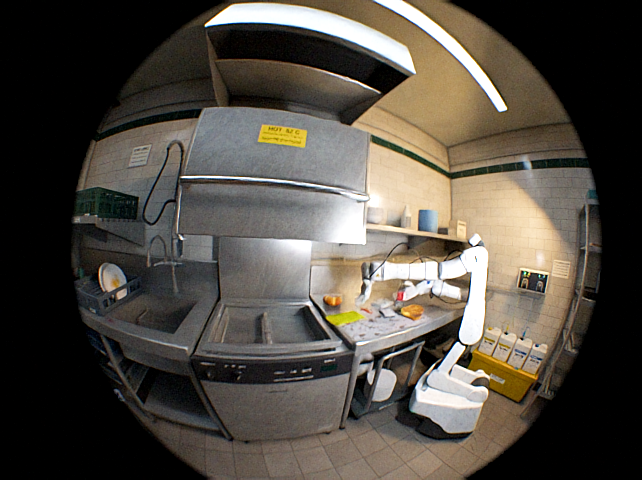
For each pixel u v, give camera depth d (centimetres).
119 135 46.7
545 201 79.9
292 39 50.7
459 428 50.9
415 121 159.1
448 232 148.9
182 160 81.2
